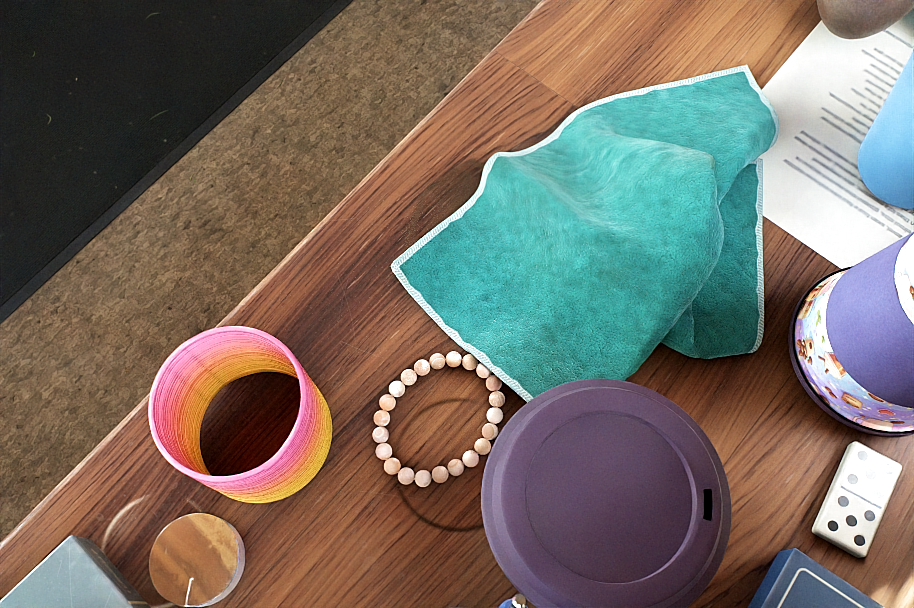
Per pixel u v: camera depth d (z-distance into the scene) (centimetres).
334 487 39.3
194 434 39.4
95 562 36.3
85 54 156.4
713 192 38.2
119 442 40.2
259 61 155.2
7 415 133.2
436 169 45.1
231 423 40.4
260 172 147.7
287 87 153.8
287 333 42.0
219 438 40.2
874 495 37.9
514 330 41.1
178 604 36.5
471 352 40.6
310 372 41.2
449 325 41.7
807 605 35.3
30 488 129.1
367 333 41.9
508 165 42.1
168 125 150.7
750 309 41.2
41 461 130.6
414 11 159.3
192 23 158.5
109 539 38.6
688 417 29.2
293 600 37.6
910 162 39.5
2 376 135.5
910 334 32.5
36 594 35.7
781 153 45.0
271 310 42.4
